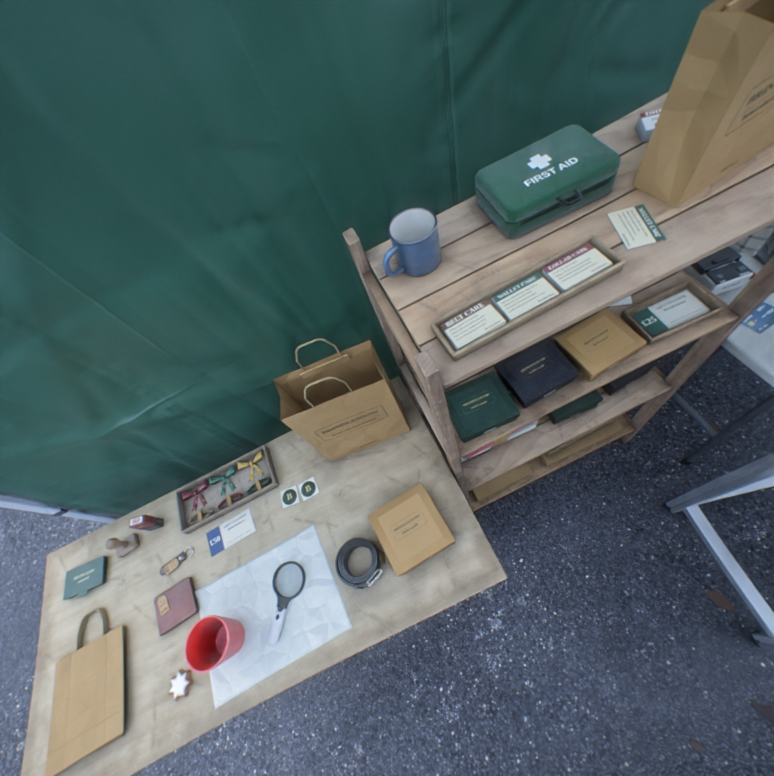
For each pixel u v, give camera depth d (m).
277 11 0.563
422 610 0.890
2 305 0.724
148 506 1.192
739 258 1.046
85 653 1.024
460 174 0.886
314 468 1.113
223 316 0.929
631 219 0.645
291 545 1.030
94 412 1.002
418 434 1.082
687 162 0.587
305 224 0.832
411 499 0.944
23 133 0.563
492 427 0.884
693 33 0.504
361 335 1.180
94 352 0.873
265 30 0.569
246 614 0.980
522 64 0.741
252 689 0.904
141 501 1.458
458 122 0.786
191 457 1.336
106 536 1.181
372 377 1.012
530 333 0.598
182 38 0.551
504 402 0.890
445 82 0.720
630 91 0.879
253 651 0.938
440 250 0.691
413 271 0.690
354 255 0.722
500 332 0.597
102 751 0.929
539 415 0.903
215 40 0.558
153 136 0.610
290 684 0.889
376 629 0.895
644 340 0.875
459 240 0.719
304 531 1.038
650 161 0.630
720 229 0.599
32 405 0.911
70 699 0.982
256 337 1.021
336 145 0.725
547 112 0.839
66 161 0.604
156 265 0.771
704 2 0.800
